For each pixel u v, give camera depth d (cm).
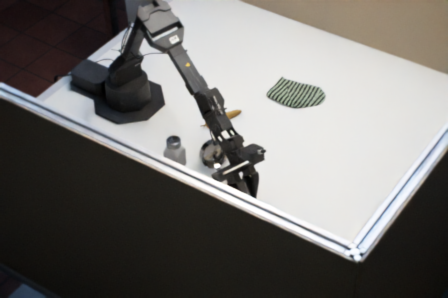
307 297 169.5
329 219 244.3
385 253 166.4
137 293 204.4
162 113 276.9
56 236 210.5
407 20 284.7
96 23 445.7
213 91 245.7
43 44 434.1
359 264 156.8
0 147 201.7
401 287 186.4
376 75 288.1
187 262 185.6
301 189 252.6
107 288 210.9
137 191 181.2
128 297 207.8
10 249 227.7
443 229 198.7
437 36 281.8
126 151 177.3
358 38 299.6
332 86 284.6
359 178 255.2
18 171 203.3
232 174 243.2
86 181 189.7
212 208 170.3
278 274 170.5
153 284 198.2
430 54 287.1
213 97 244.7
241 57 296.2
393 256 171.9
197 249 180.9
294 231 161.7
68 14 451.7
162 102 279.1
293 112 276.1
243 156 238.2
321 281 164.4
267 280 173.6
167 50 243.8
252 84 286.1
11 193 210.9
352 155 262.0
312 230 161.8
